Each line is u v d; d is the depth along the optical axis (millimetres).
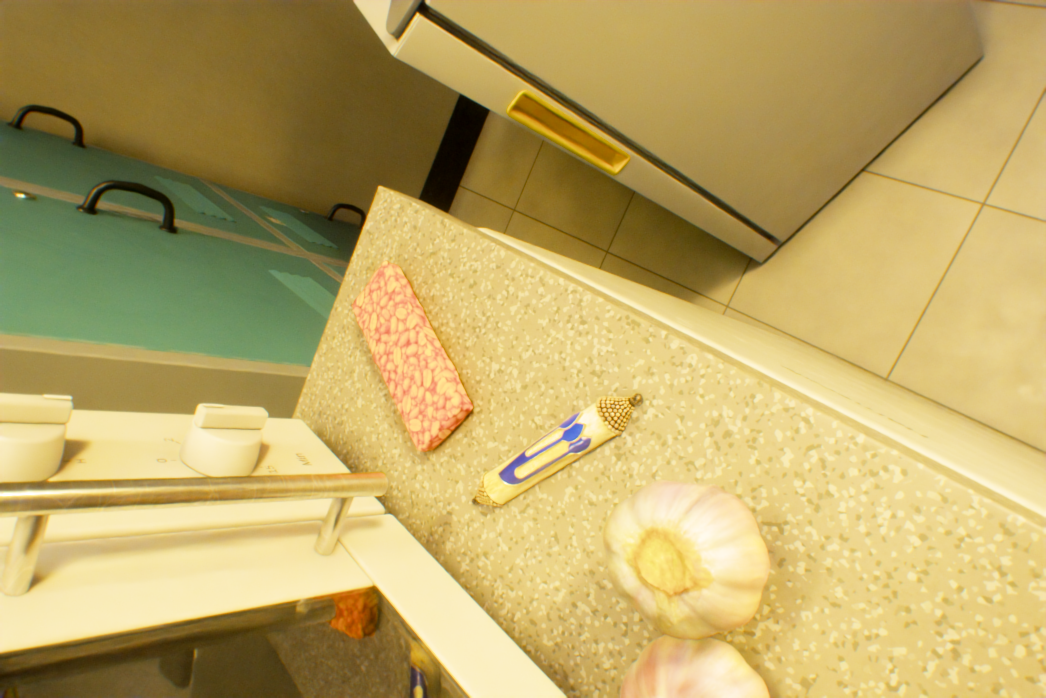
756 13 721
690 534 222
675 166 863
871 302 1088
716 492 231
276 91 1349
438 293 412
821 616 254
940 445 345
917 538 236
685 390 300
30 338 419
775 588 266
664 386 307
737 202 1002
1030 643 212
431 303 415
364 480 326
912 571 236
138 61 1167
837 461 256
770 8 724
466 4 558
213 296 648
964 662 223
